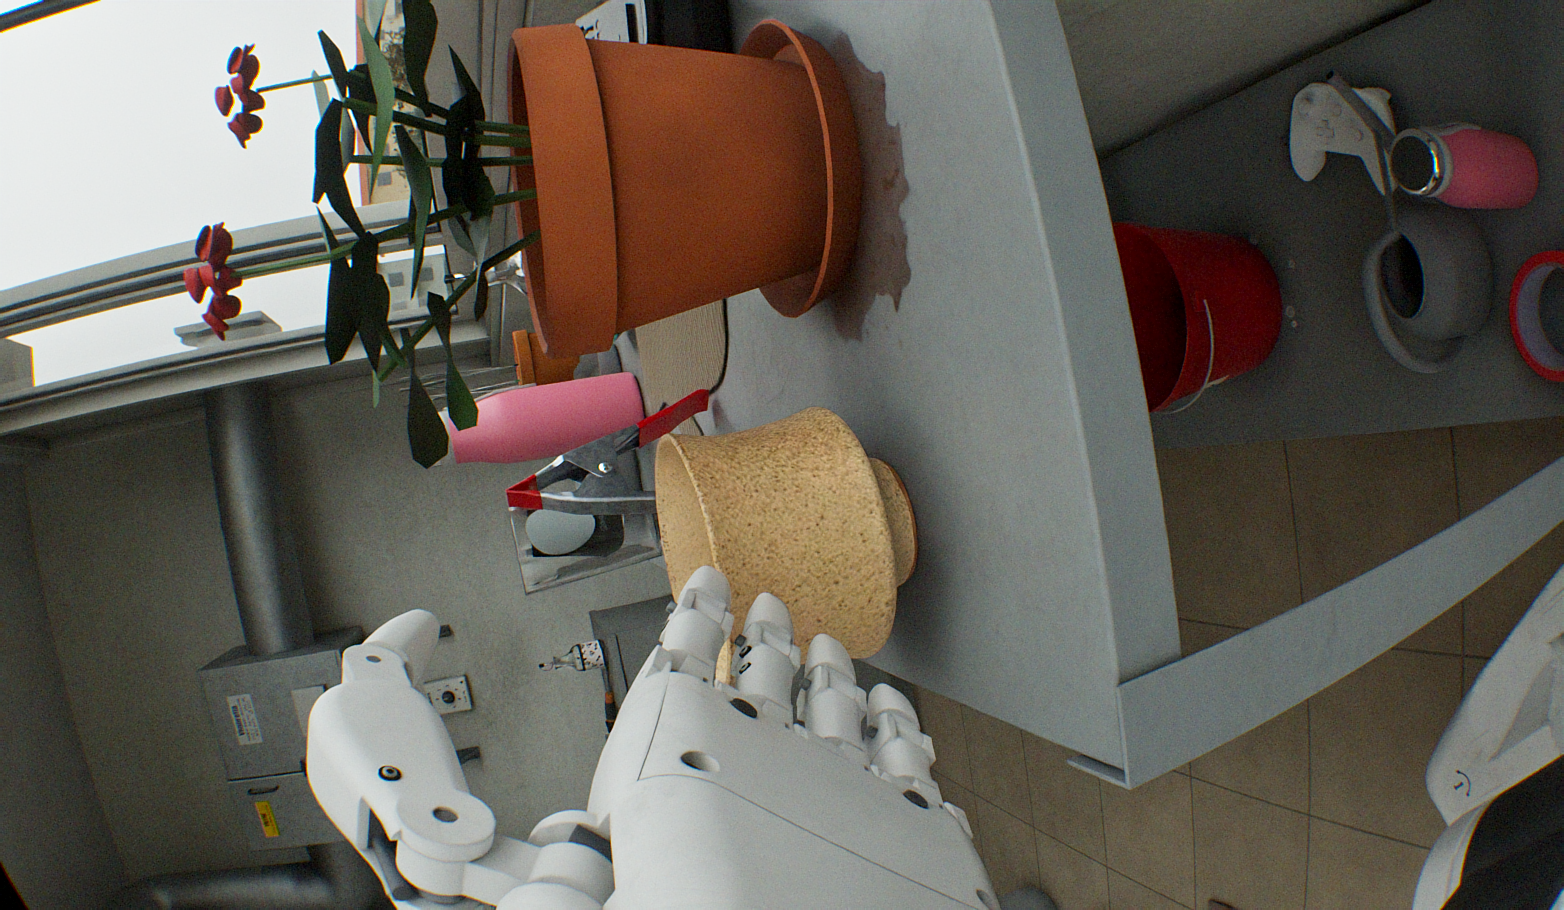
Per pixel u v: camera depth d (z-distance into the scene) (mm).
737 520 325
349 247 306
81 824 1918
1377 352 877
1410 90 756
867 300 379
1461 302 689
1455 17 669
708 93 346
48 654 2041
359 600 2487
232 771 1934
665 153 333
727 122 346
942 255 315
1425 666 979
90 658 2153
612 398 899
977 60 271
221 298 295
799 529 332
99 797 2103
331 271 312
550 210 313
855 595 338
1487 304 712
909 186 328
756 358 536
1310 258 947
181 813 2209
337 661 2066
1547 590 535
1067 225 262
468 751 2528
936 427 341
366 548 2506
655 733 146
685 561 412
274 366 1924
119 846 2104
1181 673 261
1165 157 1145
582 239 321
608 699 2433
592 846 126
